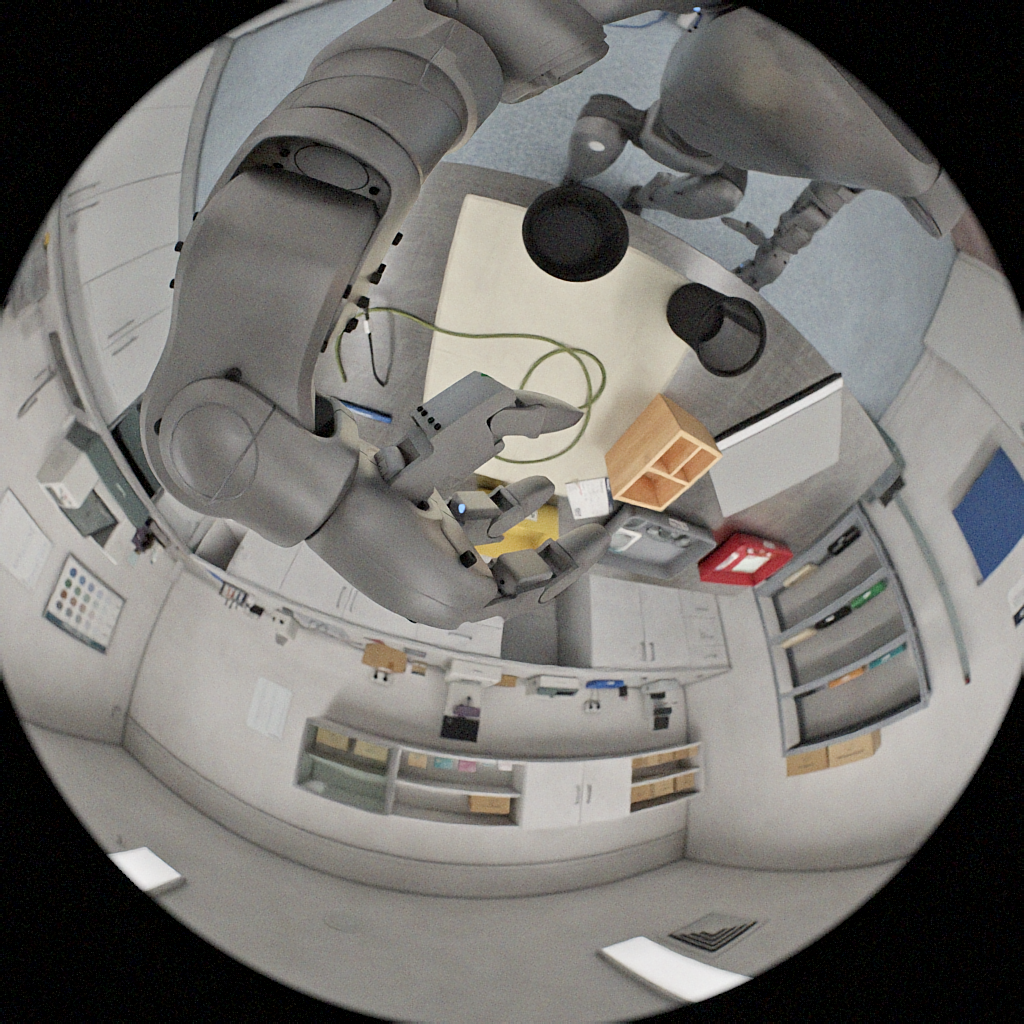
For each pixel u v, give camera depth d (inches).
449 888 32.90
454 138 1.98
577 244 10.31
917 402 26.57
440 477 4.52
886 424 37.78
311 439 2.73
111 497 25.12
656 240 9.61
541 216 9.55
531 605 6.20
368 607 63.46
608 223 8.20
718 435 16.74
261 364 2.11
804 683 47.07
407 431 4.82
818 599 53.34
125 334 19.27
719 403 15.13
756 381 13.55
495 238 10.52
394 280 12.06
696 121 4.28
